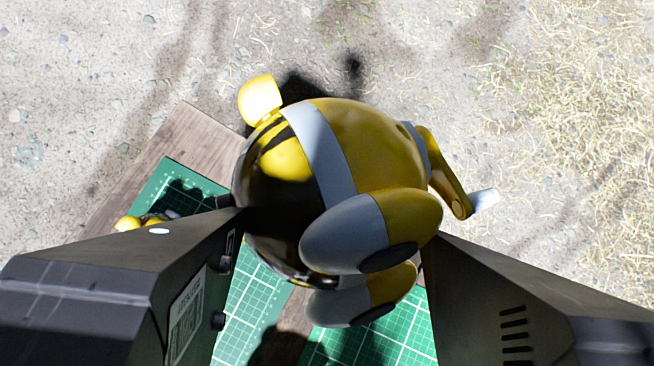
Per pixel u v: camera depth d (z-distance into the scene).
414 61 1.543
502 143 1.524
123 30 1.393
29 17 1.352
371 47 1.527
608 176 1.566
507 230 1.450
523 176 1.507
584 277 1.456
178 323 0.082
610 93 1.656
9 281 0.064
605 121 1.621
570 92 1.625
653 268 1.509
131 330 0.063
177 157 0.519
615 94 1.659
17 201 1.222
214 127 0.535
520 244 1.446
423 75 1.535
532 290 0.084
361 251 0.127
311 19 1.514
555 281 0.095
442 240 0.139
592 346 0.068
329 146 0.146
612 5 1.766
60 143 1.279
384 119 0.164
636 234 1.529
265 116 0.181
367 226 0.125
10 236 1.198
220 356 0.473
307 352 0.489
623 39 1.732
